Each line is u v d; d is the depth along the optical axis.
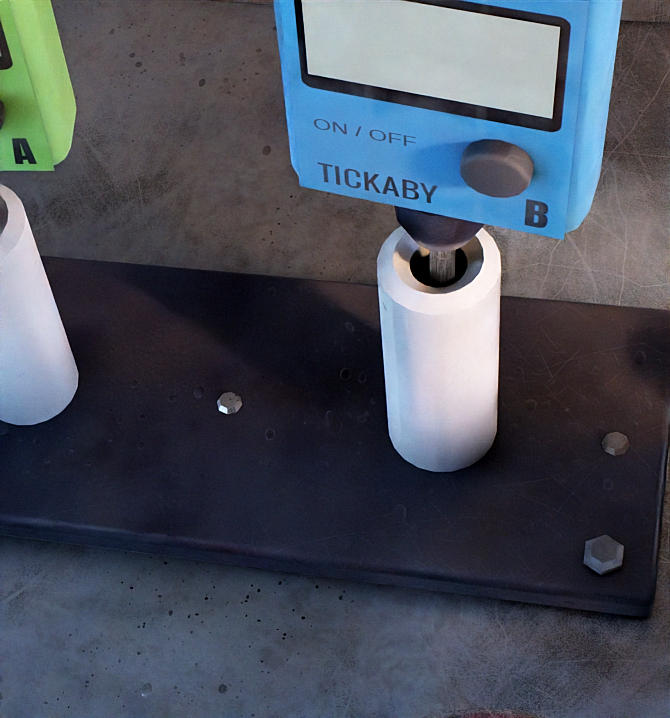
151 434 0.589
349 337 0.593
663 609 0.542
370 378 0.584
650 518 0.543
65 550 0.588
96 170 0.660
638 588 0.534
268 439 0.580
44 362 0.575
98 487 0.583
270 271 0.625
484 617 0.551
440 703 0.540
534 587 0.541
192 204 0.645
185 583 0.574
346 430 0.576
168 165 0.655
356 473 0.568
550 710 0.533
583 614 0.545
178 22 0.687
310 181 0.460
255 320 0.602
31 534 0.587
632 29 0.647
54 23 0.458
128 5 0.695
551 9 0.377
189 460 0.582
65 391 0.594
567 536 0.545
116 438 0.590
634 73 0.637
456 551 0.550
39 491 0.586
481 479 0.560
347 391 0.583
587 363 0.572
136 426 0.591
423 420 0.540
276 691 0.551
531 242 0.612
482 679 0.541
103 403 0.598
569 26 0.379
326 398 0.583
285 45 0.418
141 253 0.639
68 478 0.586
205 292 0.611
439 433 0.544
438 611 0.554
